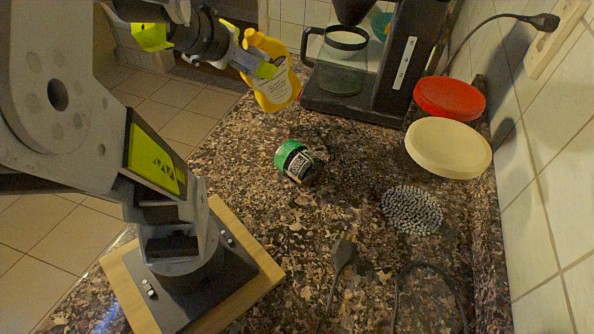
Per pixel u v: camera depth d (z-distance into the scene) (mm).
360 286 456
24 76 97
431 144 430
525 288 376
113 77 2375
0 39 92
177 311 391
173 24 348
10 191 143
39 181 145
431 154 416
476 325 425
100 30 2227
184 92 2302
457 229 537
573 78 409
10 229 1454
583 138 355
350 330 414
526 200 432
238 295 424
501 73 679
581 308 288
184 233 377
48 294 1268
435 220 540
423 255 498
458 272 482
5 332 1165
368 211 551
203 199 373
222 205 524
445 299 451
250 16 3198
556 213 362
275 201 552
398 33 562
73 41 124
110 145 161
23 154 102
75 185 135
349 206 555
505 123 579
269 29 1906
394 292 453
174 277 363
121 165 172
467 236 528
